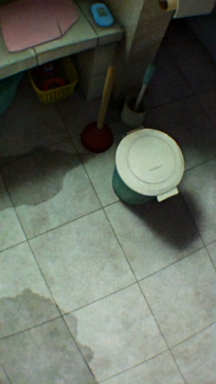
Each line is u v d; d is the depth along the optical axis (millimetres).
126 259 1193
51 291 1132
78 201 1226
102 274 1168
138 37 903
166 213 1252
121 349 1103
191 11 644
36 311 1107
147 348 1113
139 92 1225
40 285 1133
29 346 1068
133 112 1201
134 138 1023
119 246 1201
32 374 1039
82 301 1135
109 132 1246
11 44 853
